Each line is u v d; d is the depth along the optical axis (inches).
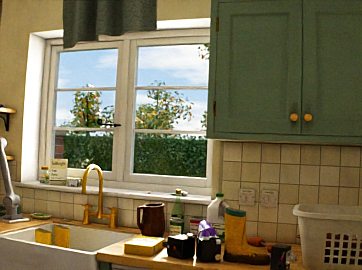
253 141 84.70
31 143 111.10
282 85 75.44
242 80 77.70
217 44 79.26
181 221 83.85
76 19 50.40
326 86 72.83
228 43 78.59
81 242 94.63
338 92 72.13
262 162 87.41
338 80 72.17
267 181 86.95
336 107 72.20
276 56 75.79
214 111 78.87
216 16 79.46
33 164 112.20
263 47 76.59
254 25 77.21
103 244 92.80
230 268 65.57
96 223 99.32
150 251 71.20
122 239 91.36
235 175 89.13
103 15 48.41
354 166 81.44
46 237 84.52
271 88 75.96
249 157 88.28
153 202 94.84
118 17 49.51
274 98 75.75
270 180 86.76
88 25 50.12
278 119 75.46
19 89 108.32
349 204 81.50
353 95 71.28
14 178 107.65
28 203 105.98
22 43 108.59
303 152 84.76
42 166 106.98
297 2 74.61
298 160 85.04
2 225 88.01
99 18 48.36
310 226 64.06
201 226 80.89
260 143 87.65
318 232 63.51
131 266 71.55
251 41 77.32
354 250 62.00
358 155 81.22
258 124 76.44
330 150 83.04
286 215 85.48
